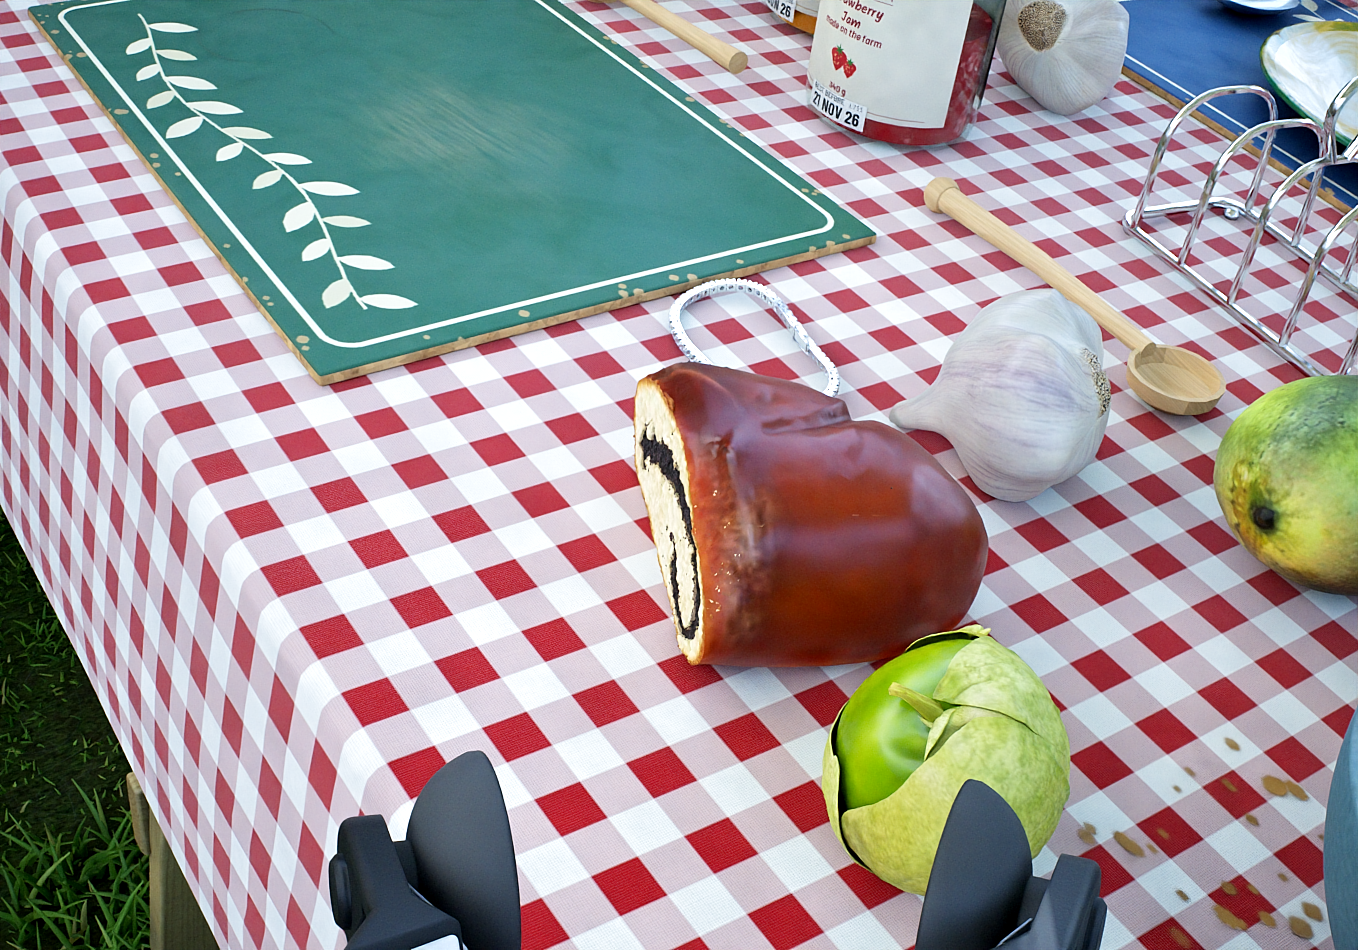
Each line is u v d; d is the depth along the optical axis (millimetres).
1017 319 479
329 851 407
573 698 406
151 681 504
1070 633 449
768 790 391
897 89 647
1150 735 421
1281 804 406
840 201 628
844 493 403
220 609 443
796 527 396
